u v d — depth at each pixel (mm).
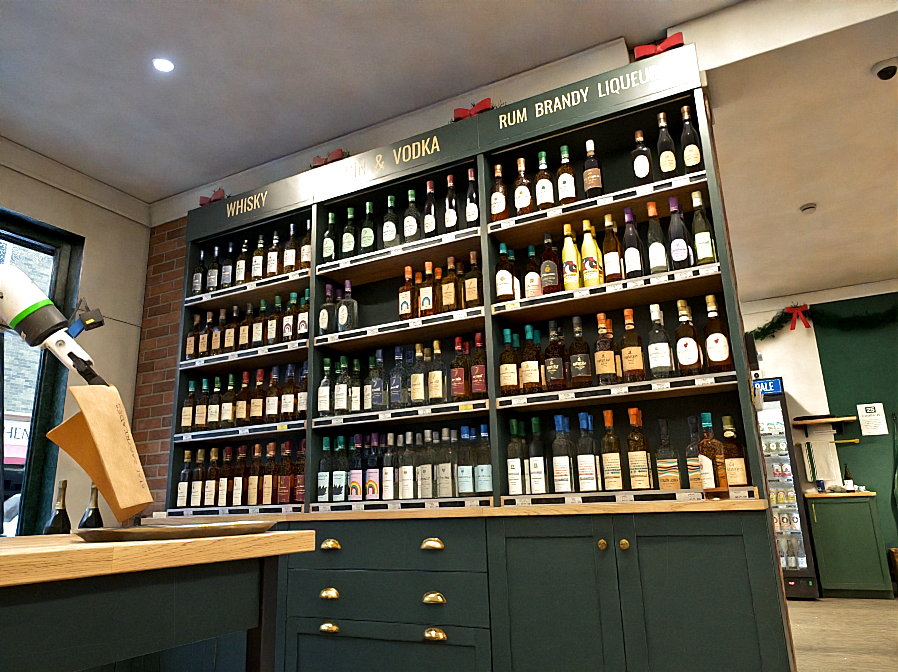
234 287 3428
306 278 3276
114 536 1007
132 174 3921
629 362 2364
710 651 1943
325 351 3165
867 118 3582
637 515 2118
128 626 968
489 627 2270
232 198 3583
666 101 2533
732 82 2809
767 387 6046
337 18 2730
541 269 2626
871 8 2463
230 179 3984
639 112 2600
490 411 2574
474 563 2346
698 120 2430
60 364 3790
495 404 2571
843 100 3411
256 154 3745
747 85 2832
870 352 6321
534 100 2785
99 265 4017
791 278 6175
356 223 3497
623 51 2924
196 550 1026
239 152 3719
